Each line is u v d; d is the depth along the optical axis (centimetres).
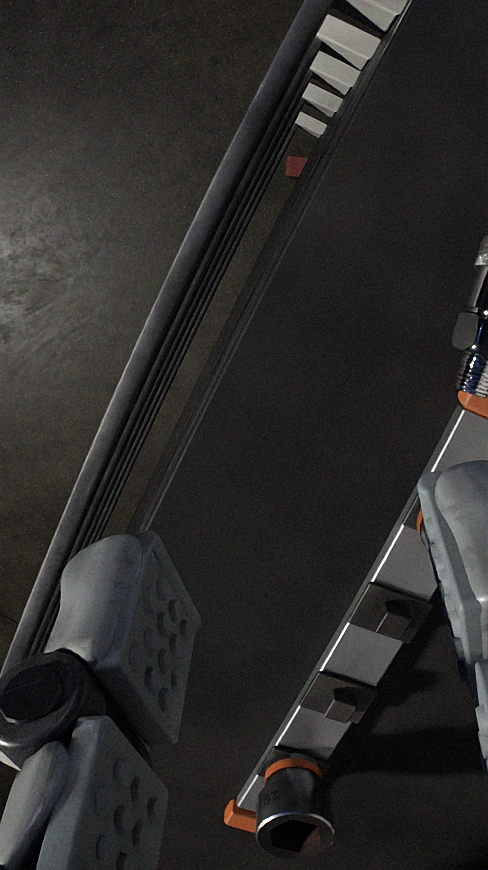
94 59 106.9
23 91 108.7
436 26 19.3
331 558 25.6
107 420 33.5
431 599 26.1
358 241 21.7
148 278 119.6
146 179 113.9
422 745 28.7
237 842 31.2
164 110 109.8
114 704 7.5
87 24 104.8
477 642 6.4
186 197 114.8
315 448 24.1
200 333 122.7
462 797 29.9
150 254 118.2
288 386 23.4
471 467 7.6
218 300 120.7
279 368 23.2
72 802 5.5
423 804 30.0
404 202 21.3
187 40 105.7
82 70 107.6
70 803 5.5
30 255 118.6
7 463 132.1
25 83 108.3
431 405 23.5
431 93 20.1
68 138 111.6
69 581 8.1
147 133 111.2
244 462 24.4
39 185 114.4
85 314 122.0
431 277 22.1
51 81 108.2
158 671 7.7
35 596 37.1
